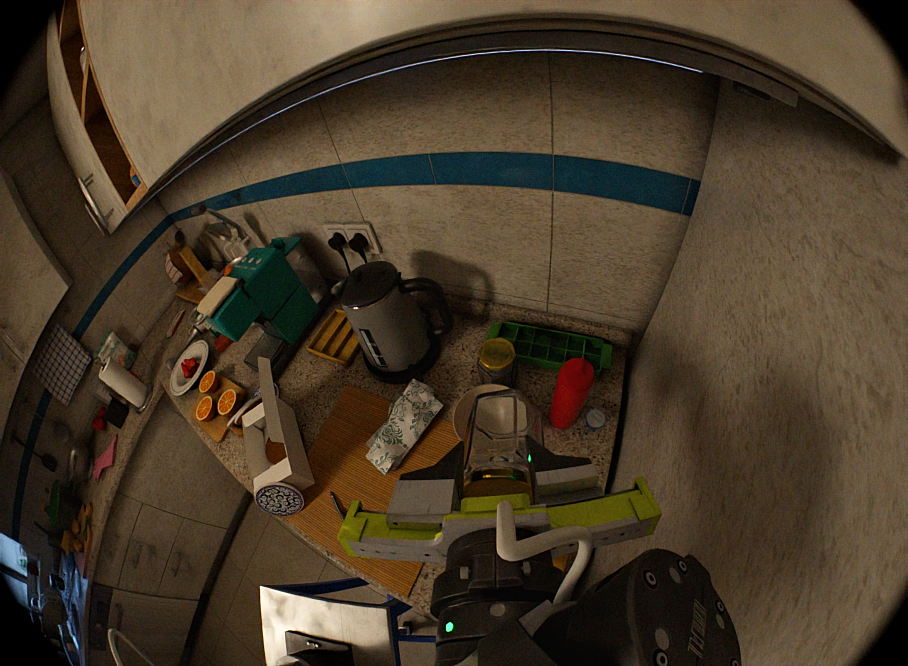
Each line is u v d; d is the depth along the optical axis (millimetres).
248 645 731
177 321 994
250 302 582
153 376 819
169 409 844
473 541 121
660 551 60
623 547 283
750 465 120
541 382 584
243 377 724
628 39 70
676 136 263
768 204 132
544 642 50
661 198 339
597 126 305
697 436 213
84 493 462
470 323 707
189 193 784
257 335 822
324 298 807
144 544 597
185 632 587
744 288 174
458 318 722
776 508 80
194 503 928
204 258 1239
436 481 171
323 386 662
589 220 424
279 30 63
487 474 205
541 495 159
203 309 515
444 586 100
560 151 356
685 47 60
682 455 232
